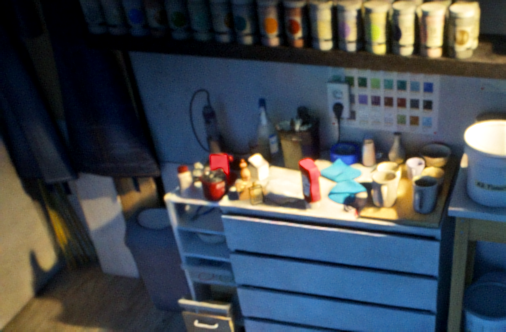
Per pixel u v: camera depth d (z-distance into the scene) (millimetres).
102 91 2517
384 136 2537
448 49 2031
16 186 2885
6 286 2914
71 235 3189
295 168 2462
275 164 2511
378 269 2545
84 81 2484
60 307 3053
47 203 3055
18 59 2531
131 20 2188
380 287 2396
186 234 2663
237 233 2378
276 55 2143
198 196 2468
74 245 3211
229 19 2126
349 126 2541
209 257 2619
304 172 2171
